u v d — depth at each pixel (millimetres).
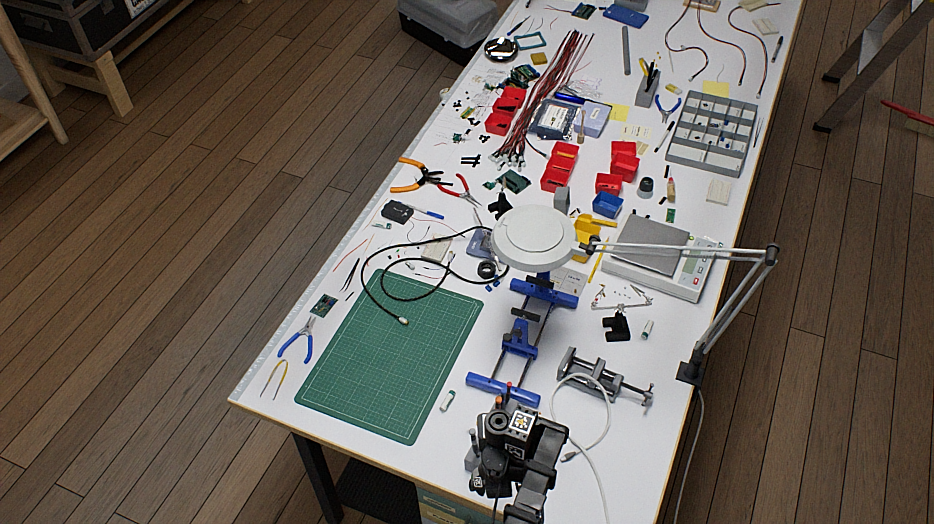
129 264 2911
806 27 3809
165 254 2939
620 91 2304
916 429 2388
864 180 3104
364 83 3604
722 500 2257
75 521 2265
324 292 1834
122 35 3335
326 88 3586
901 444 2357
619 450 1551
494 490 1207
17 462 2392
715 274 1840
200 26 3951
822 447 2357
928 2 2791
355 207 3077
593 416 1602
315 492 2079
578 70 2376
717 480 2297
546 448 1101
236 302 2780
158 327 2716
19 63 3045
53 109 3264
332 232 2992
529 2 2597
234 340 2672
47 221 3069
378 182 3167
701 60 2394
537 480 1068
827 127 3277
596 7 2602
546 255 1499
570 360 1641
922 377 2508
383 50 3772
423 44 3797
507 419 1161
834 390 2485
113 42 3300
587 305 1789
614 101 2274
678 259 1797
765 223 2965
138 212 3089
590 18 2560
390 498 2282
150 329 2711
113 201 3134
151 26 3734
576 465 1533
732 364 2558
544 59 2395
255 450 2399
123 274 2879
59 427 2468
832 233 2923
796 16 2538
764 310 2698
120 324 2729
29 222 3068
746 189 2023
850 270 2804
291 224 3025
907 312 2677
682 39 2469
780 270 2813
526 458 1142
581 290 1811
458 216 1985
